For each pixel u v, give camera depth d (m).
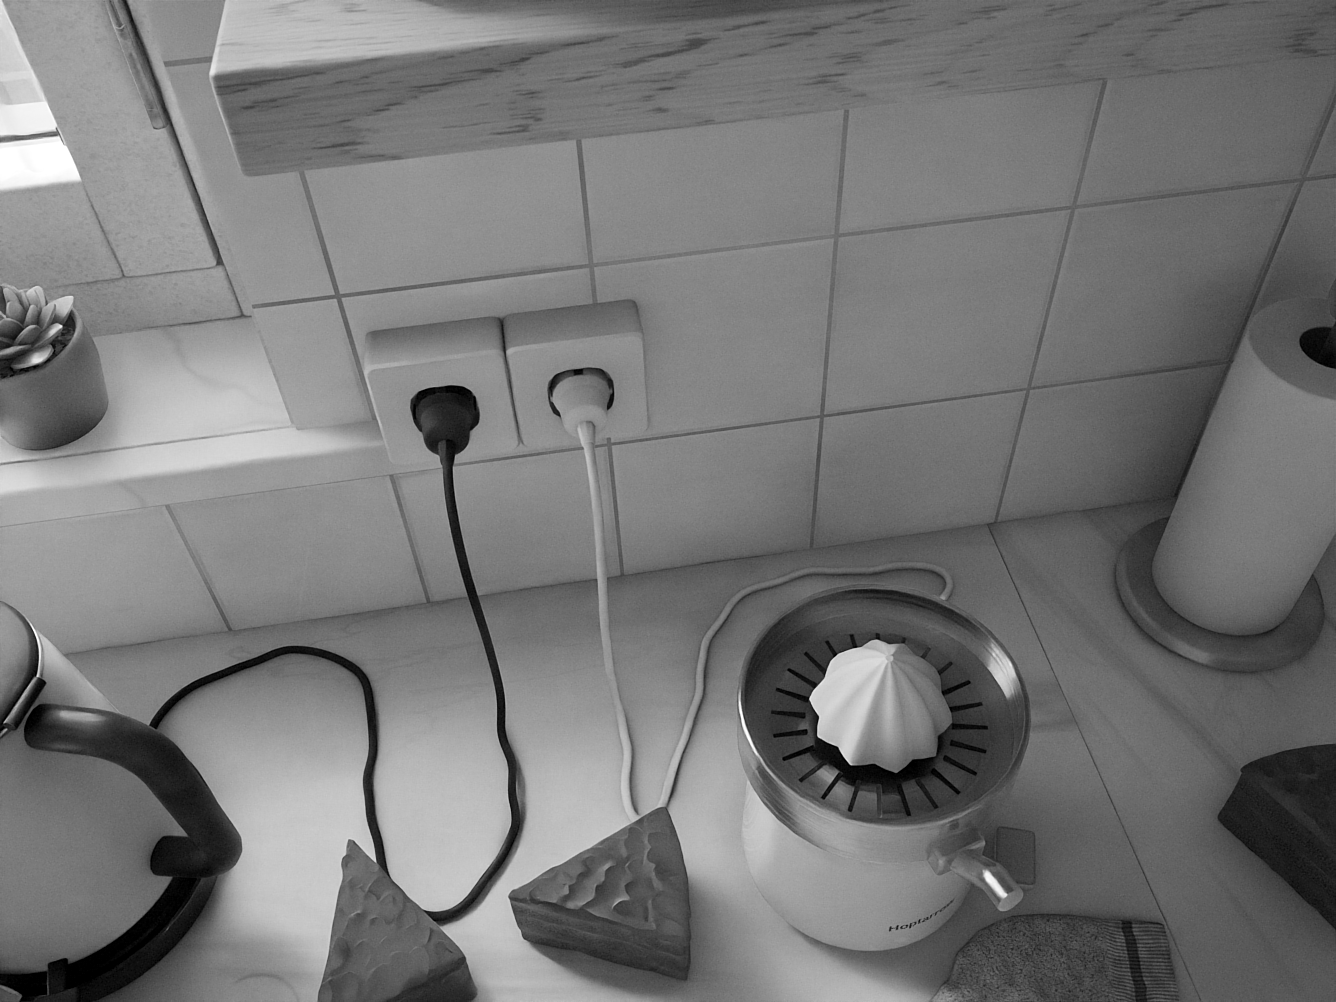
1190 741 0.813
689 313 0.754
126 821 0.692
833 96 0.435
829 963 0.720
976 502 0.934
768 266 0.737
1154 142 0.714
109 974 0.708
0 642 0.627
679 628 0.893
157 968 0.732
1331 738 0.811
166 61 0.590
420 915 0.682
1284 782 0.717
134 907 0.712
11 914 0.660
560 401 0.731
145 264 0.806
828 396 0.826
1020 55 0.434
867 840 0.603
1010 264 0.765
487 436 0.758
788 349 0.789
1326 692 0.835
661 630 0.892
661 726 0.836
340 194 0.657
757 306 0.759
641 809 0.793
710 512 0.895
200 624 0.899
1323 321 0.740
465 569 0.714
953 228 0.738
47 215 0.769
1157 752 0.808
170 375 0.816
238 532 0.834
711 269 0.732
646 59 0.414
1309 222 0.778
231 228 0.662
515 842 0.781
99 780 0.668
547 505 0.862
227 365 0.821
